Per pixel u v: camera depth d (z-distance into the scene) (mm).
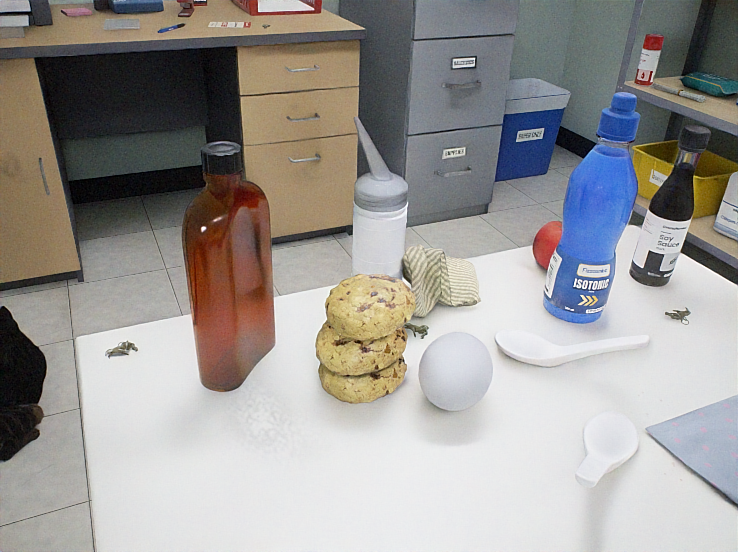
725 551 461
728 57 2436
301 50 2022
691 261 823
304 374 611
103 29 1916
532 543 461
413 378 611
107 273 2166
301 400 580
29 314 1953
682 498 500
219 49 2147
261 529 464
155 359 622
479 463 524
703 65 2537
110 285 2104
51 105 2305
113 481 496
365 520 473
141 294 2065
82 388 585
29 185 1890
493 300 730
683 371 633
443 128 2350
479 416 570
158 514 472
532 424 564
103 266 2204
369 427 554
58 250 2015
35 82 1769
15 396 1524
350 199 2355
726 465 523
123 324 1925
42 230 1966
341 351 556
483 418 568
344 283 582
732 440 548
